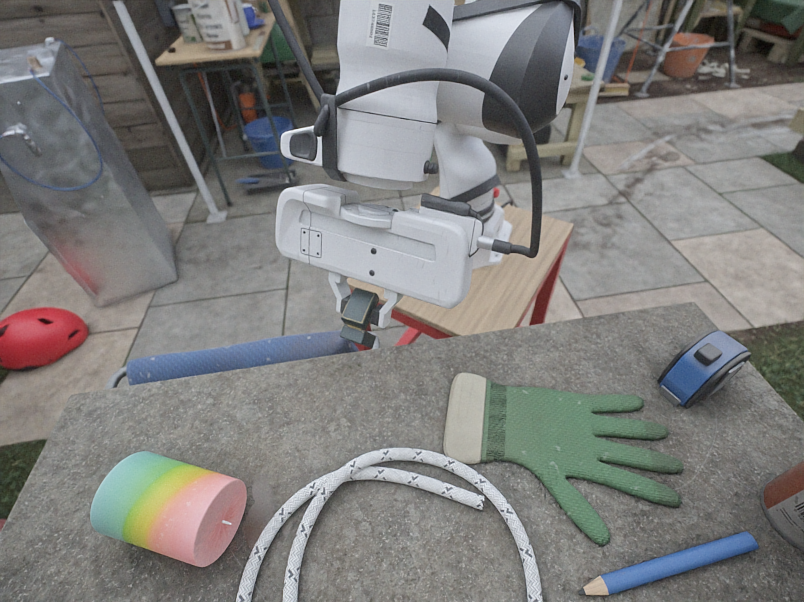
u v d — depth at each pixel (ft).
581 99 6.629
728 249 5.730
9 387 4.596
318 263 1.286
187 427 1.432
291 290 5.528
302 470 1.307
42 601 1.089
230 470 1.317
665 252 5.745
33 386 4.591
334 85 11.379
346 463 1.317
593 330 1.659
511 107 0.803
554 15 1.025
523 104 1.078
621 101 9.687
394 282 1.195
